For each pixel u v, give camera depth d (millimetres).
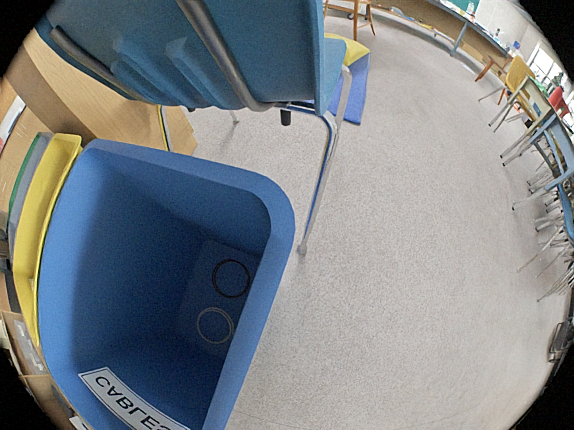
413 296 558
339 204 680
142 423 108
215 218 264
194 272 578
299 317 559
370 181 709
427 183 703
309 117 825
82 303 185
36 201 201
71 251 169
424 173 720
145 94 205
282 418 420
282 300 579
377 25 1483
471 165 740
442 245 612
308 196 693
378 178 713
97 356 186
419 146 771
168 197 254
